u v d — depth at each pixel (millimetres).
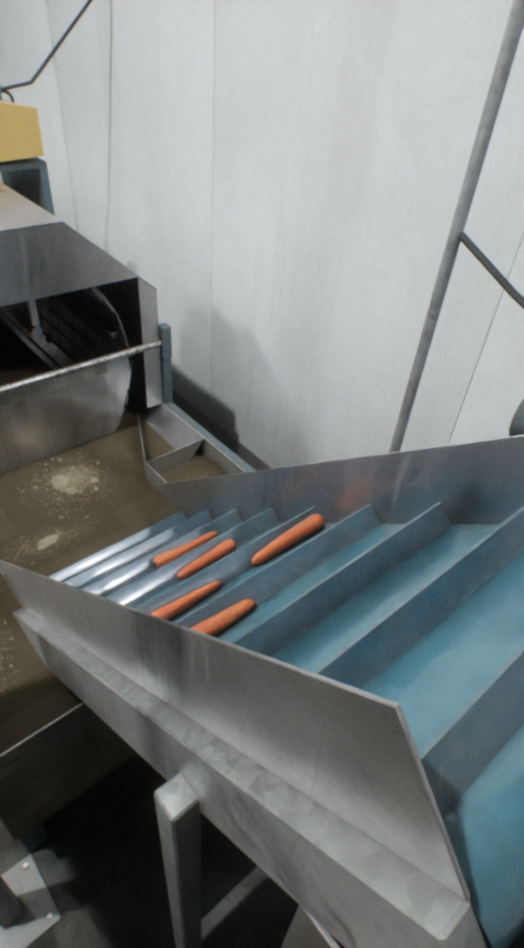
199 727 611
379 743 337
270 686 427
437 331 1548
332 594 764
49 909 1416
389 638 598
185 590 993
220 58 1762
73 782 1373
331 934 464
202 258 2233
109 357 1805
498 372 1458
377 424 1857
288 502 1253
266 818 476
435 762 396
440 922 325
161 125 2108
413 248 1506
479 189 1315
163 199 2279
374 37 1365
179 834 661
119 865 1503
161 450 1973
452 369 1559
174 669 606
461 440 1628
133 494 1794
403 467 946
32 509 1709
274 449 2366
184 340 2578
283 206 1800
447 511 909
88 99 2413
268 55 1620
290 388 2129
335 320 1820
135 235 2549
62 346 2297
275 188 1796
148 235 2467
